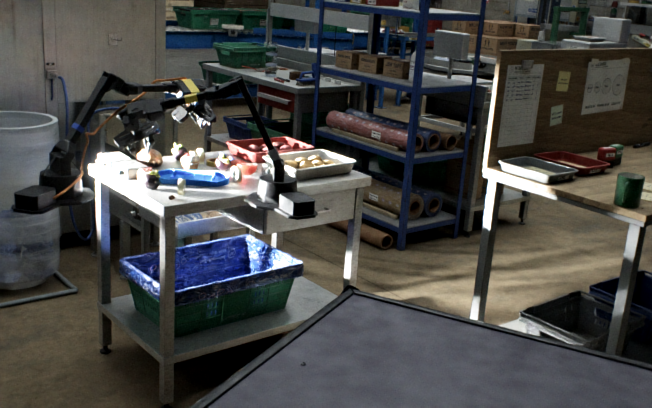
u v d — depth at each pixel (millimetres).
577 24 15749
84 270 3988
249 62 5802
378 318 1180
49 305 3570
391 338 1119
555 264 4562
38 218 3520
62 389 2898
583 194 2578
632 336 2990
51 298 3643
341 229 4832
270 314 3126
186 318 2872
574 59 3007
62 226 4176
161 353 2740
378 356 1064
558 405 972
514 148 2921
